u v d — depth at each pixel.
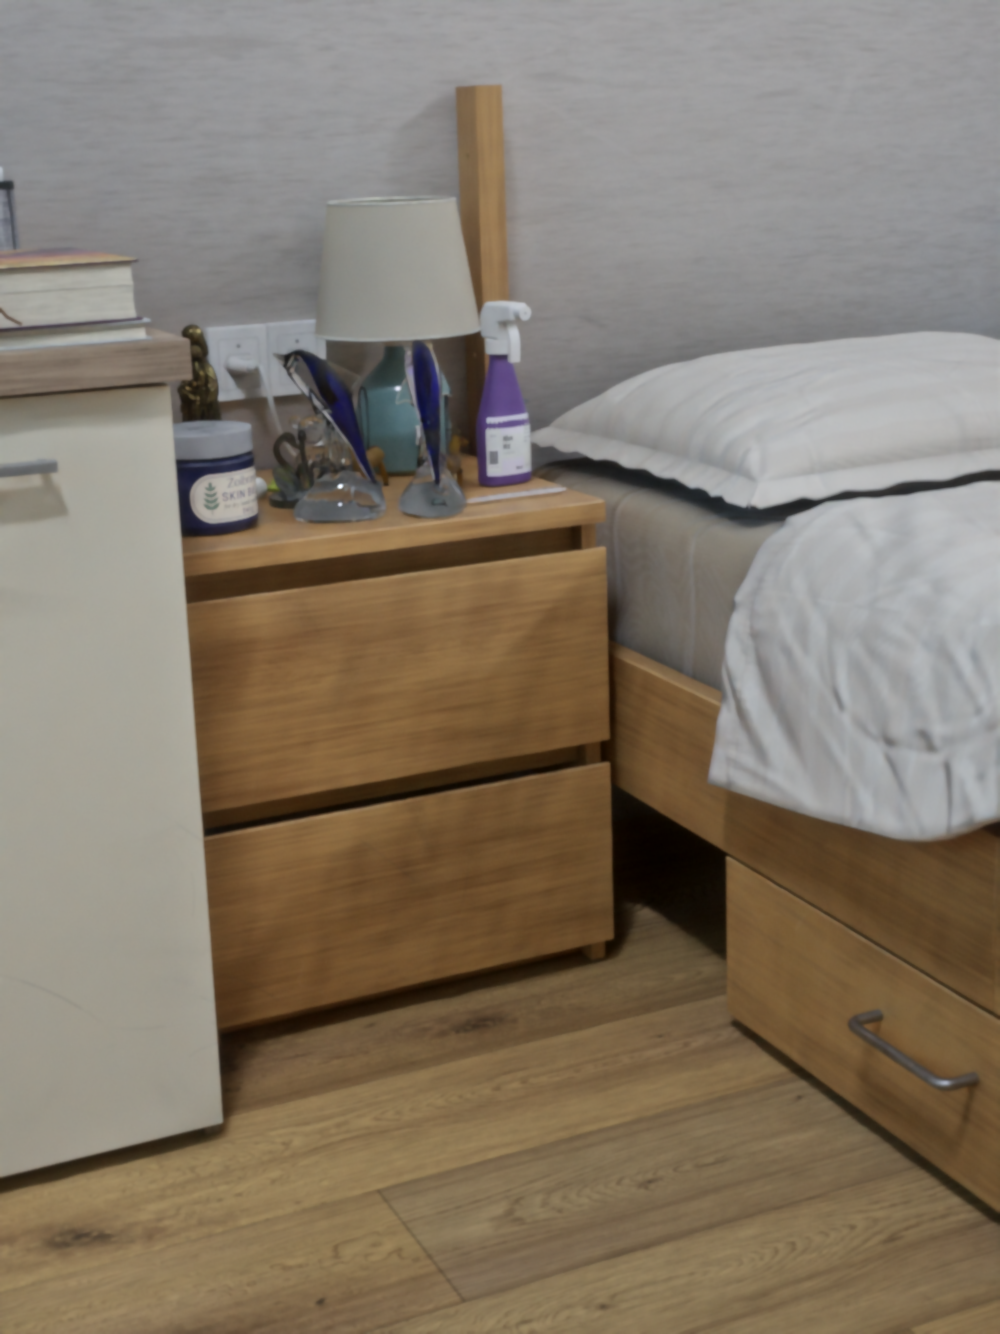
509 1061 2.052
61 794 1.756
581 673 2.160
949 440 2.142
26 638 1.709
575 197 2.493
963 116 2.711
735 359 2.328
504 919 2.193
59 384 1.650
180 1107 1.880
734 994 2.076
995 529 1.777
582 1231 1.738
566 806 2.192
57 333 1.663
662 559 2.144
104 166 2.237
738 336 2.642
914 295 2.746
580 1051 2.068
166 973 1.841
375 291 2.206
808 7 2.570
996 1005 1.661
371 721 2.065
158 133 2.254
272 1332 1.611
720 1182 1.809
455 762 2.119
